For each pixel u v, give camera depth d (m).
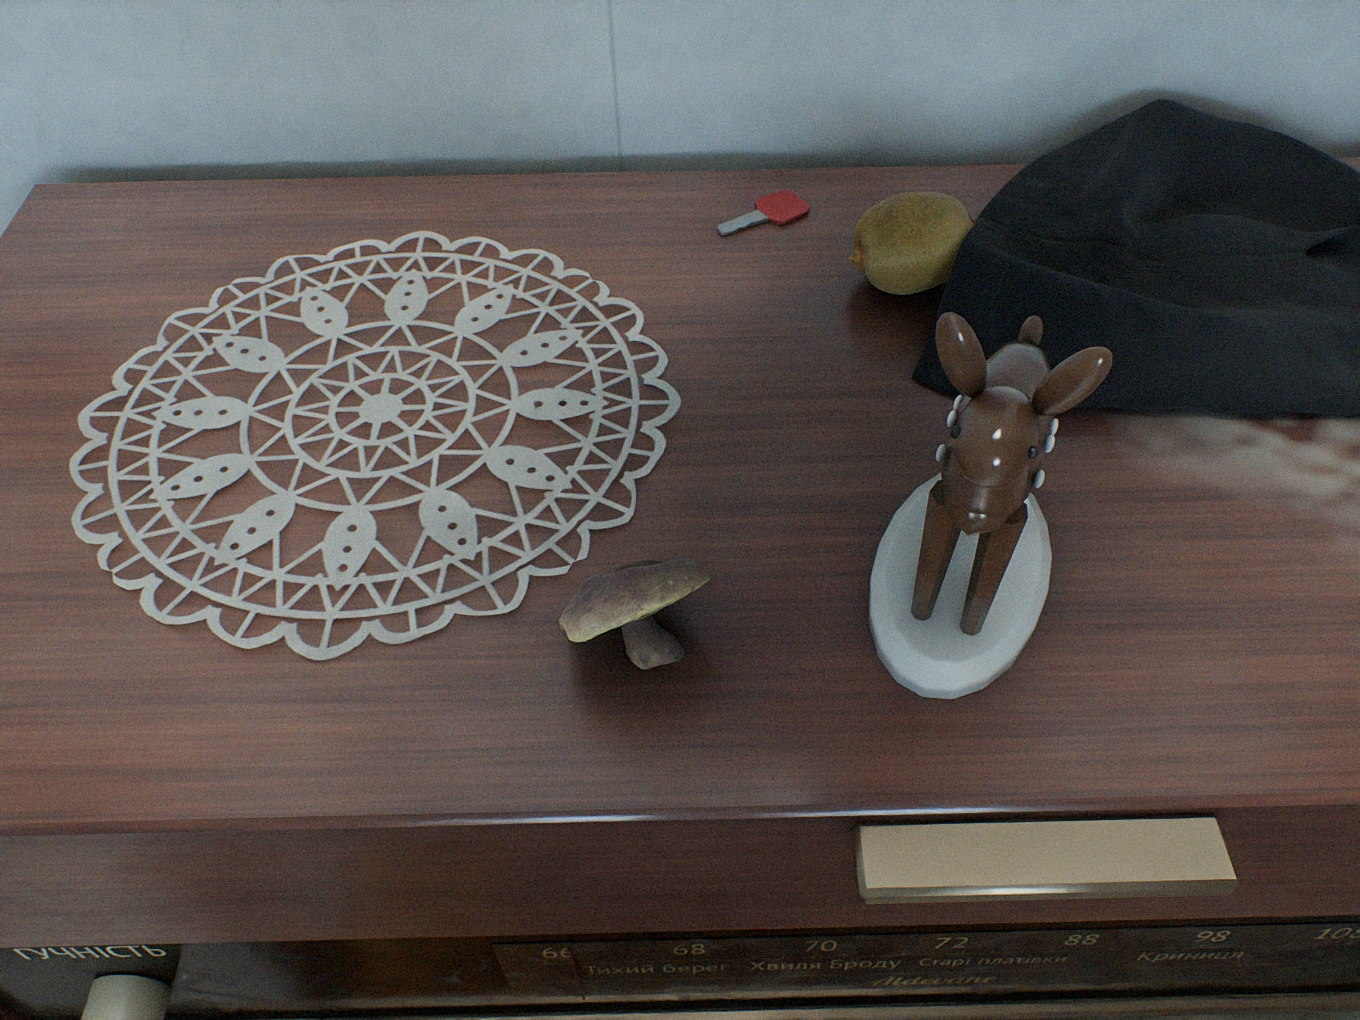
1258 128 0.564
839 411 0.473
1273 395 0.458
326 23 0.551
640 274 0.536
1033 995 0.548
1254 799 0.358
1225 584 0.412
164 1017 0.545
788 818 0.357
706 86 0.581
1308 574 0.415
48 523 0.437
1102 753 0.367
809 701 0.381
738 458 0.456
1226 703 0.379
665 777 0.363
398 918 0.431
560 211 0.571
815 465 0.453
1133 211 0.542
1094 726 0.374
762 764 0.366
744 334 0.507
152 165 0.610
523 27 0.555
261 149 0.604
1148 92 0.589
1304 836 0.389
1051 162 0.587
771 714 0.378
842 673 0.388
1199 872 0.347
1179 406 0.462
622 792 0.360
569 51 0.565
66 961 0.481
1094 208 0.541
